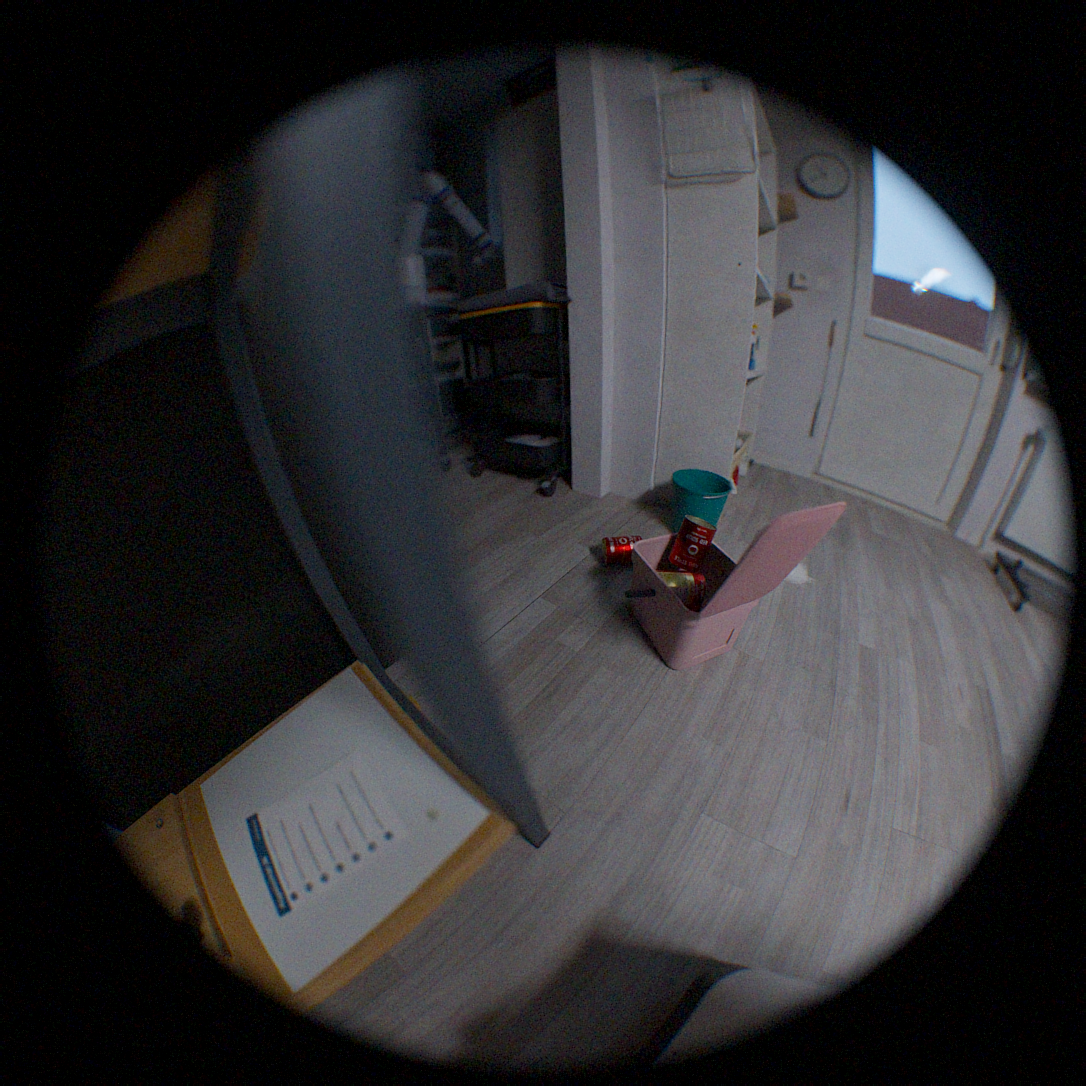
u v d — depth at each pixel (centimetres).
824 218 78.5
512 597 90.1
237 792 29.1
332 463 6.1
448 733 14.9
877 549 99.3
